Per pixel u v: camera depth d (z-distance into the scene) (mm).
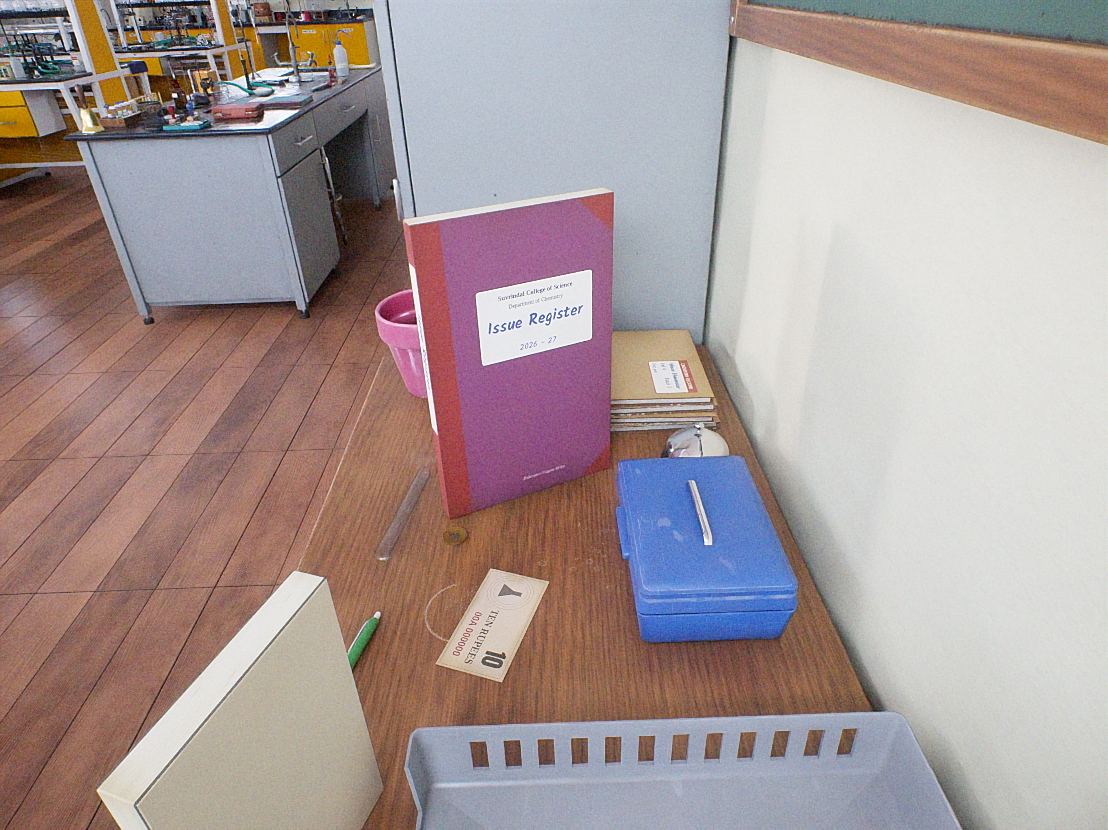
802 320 728
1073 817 364
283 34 9505
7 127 4788
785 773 519
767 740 503
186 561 1848
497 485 790
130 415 2497
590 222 687
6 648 1620
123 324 3186
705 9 905
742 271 945
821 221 669
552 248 681
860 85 577
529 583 696
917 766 470
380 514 796
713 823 491
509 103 959
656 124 977
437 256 634
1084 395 347
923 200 487
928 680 504
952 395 461
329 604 417
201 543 1906
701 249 1072
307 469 2183
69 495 2108
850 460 623
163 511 2029
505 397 739
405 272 3644
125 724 1441
